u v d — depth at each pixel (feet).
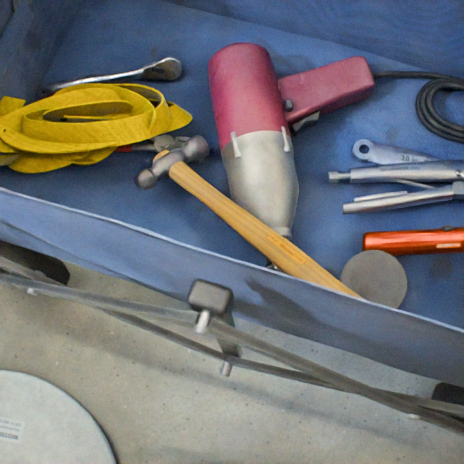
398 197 2.608
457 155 2.770
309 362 1.832
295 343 3.368
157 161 2.647
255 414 3.271
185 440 3.251
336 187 2.759
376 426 3.212
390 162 2.745
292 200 2.542
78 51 3.049
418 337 1.836
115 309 1.971
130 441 3.265
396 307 2.319
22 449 3.144
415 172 2.650
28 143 2.531
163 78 2.926
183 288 2.296
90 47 3.051
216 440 3.242
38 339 3.456
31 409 3.235
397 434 3.191
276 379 3.318
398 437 3.186
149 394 3.333
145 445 3.254
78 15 3.116
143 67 2.916
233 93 2.619
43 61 2.991
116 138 2.580
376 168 2.670
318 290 1.639
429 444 3.164
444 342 1.779
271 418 3.259
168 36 3.041
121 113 2.720
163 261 1.969
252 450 3.216
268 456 3.202
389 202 2.603
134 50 3.029
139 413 3.306
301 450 3.201
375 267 2.368
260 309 2.273
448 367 2.089
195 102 2.922
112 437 3.276
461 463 3.121
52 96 2.774
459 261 2.627
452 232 2.460
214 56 2.723
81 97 2.696
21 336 3.466
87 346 3.429
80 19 3.107
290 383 3.307
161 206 2.781
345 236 2.691
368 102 2.872
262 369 2.454
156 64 2.892
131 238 1.798
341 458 3.175
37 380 3.321
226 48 2.693
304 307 1.852
